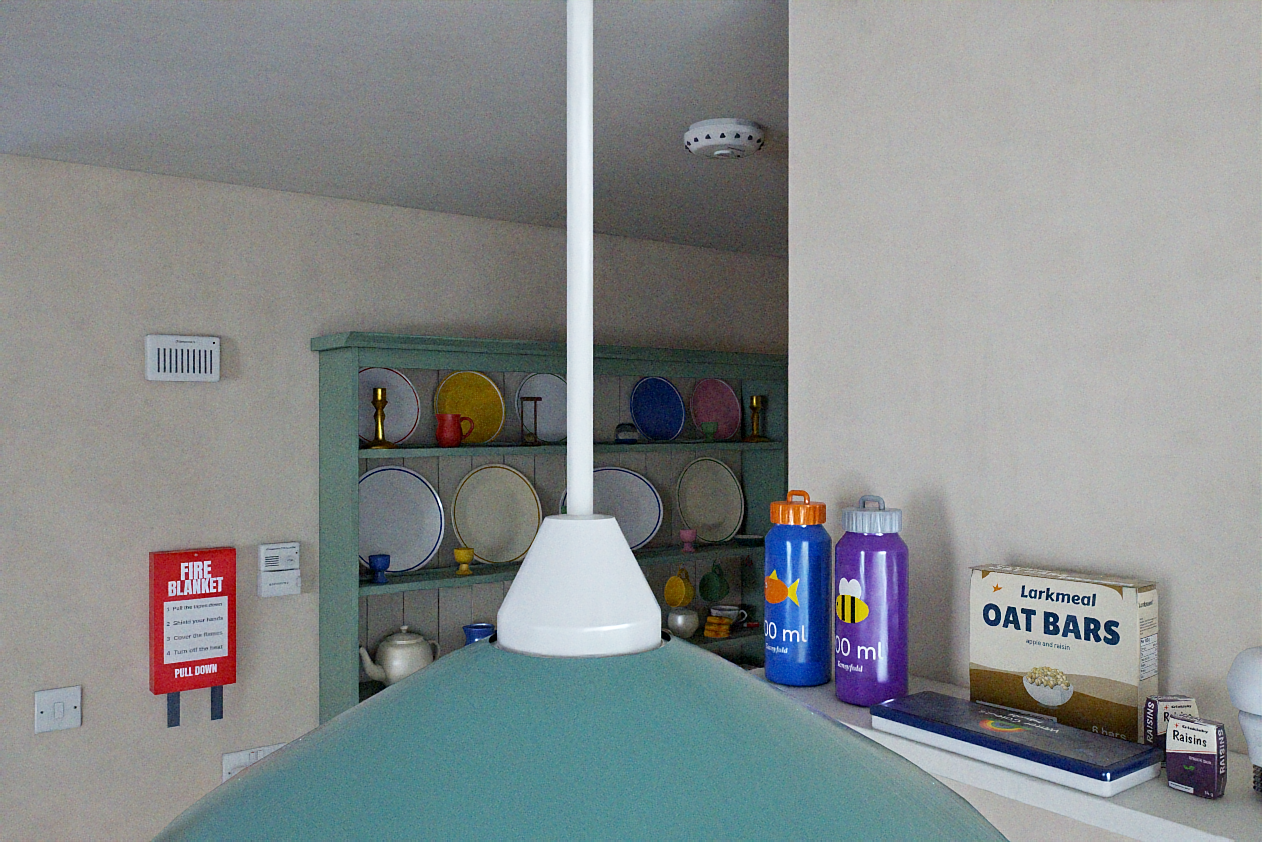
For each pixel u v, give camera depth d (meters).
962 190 1.027
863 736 0.250
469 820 0.183
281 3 1.326
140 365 2.225
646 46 1.479
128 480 2.211
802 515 1.028
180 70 1.580
